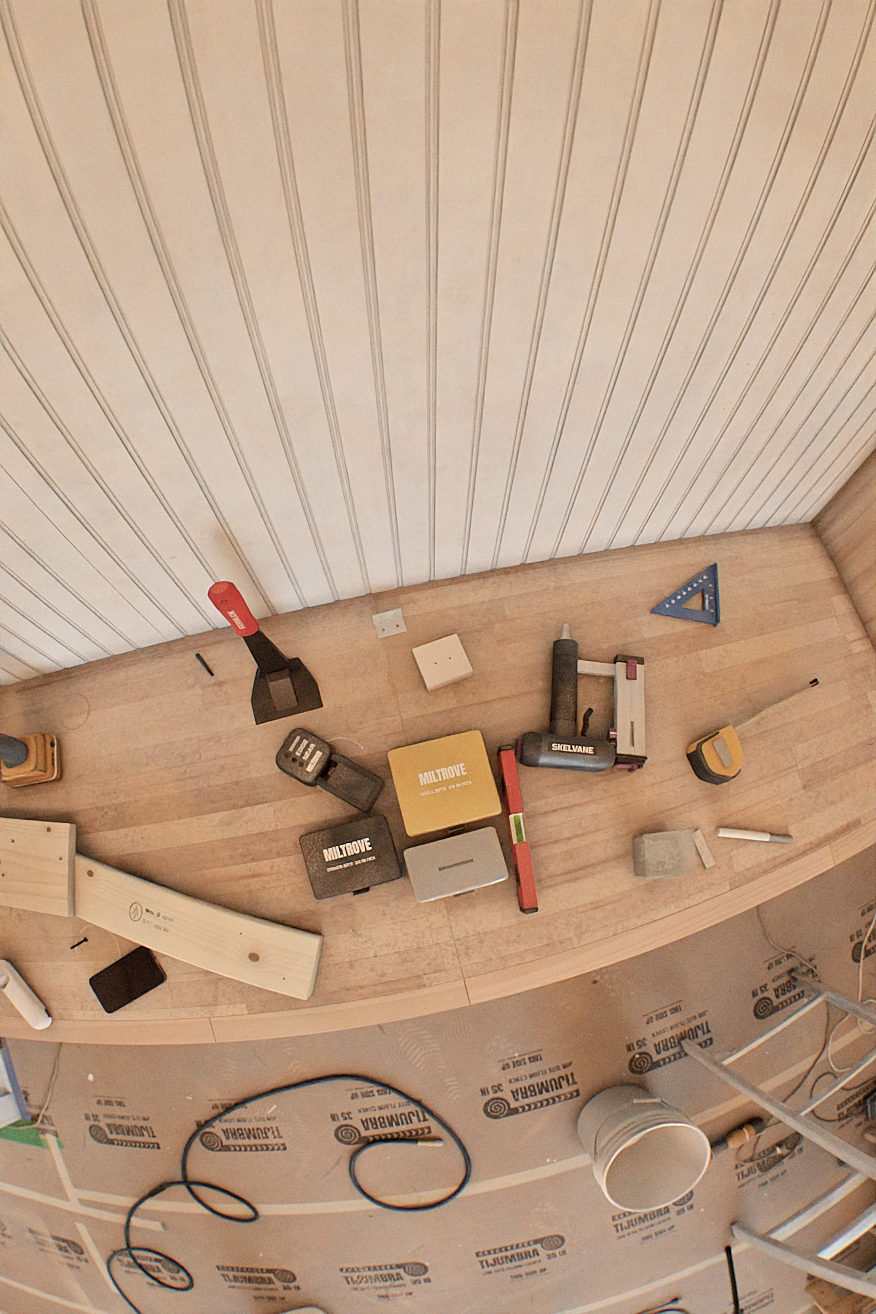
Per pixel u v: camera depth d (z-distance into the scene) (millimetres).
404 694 792
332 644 819
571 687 759
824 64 141
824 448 690
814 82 163
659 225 335
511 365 479
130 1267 919
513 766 715
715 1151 1143
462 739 733
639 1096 1190
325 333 400
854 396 568
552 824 727
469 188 293
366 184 279
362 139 243
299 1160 1202
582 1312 915
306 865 672
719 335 463
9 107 120
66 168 187
